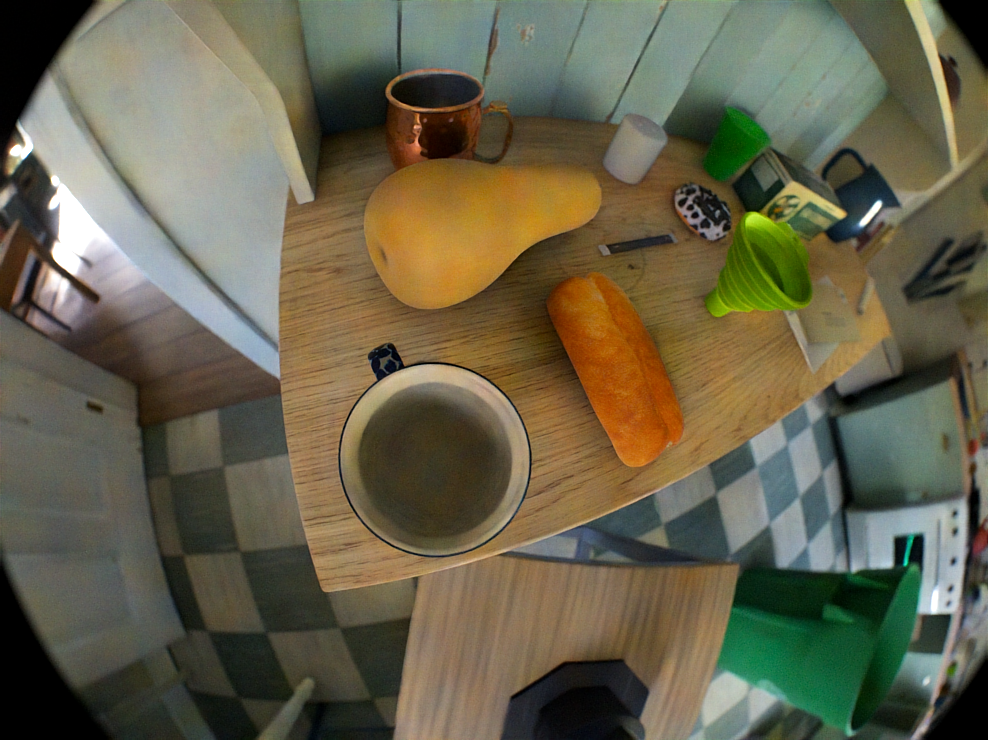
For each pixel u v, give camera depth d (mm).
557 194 242
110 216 196
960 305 730
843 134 421
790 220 395
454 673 295
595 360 224
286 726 416
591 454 248
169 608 573
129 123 135
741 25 231
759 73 307
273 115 171
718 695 892
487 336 261
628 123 299
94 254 879
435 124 215
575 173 256
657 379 222
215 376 949
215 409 919
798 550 1202
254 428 943
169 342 930
